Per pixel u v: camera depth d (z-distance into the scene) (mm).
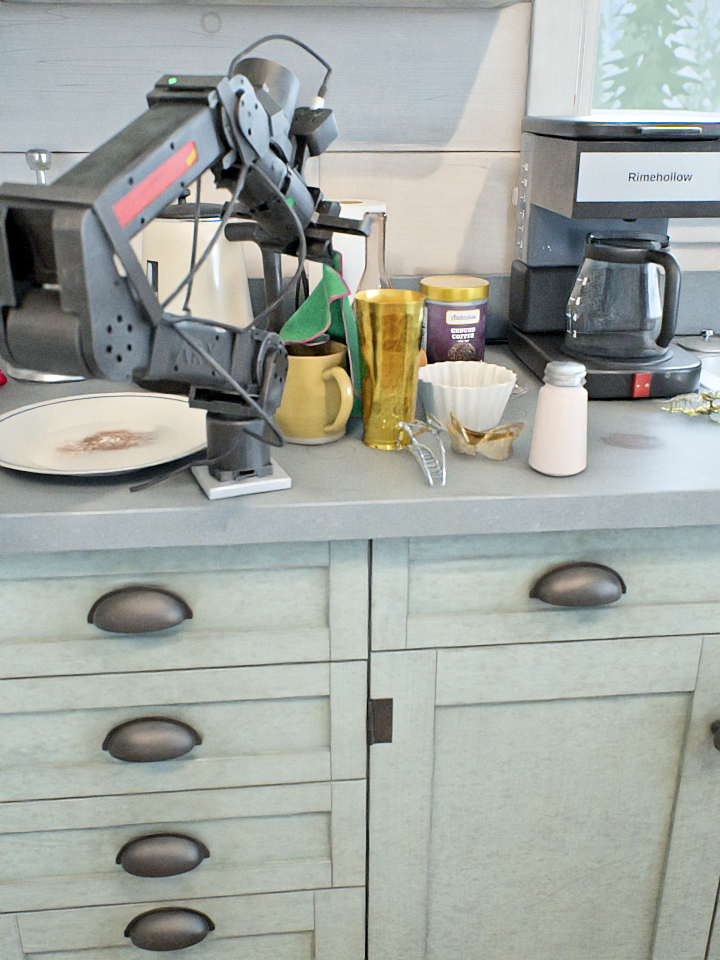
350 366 1012
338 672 1001
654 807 1125
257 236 963
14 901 1071
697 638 1032
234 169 850
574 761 1087
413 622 988
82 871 1074
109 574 933
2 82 1303
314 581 967
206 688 992
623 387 1177
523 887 1151
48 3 1273
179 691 990
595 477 952
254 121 794
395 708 1025
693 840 1140
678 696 1068
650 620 1017
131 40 1300
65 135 1335
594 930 1189
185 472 961
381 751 1045
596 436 1067
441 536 954
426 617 988
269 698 1014
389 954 1158
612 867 1153
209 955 1140
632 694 1060
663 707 1071
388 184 1405
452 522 910
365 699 1017
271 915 1117
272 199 876
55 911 1082
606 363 1192
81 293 620
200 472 931
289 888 1104
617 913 1183
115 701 987
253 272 1433
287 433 1035
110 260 634
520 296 1336
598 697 1057
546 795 1101
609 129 1071
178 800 1042
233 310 1213
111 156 684
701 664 1045
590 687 1041
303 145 915
